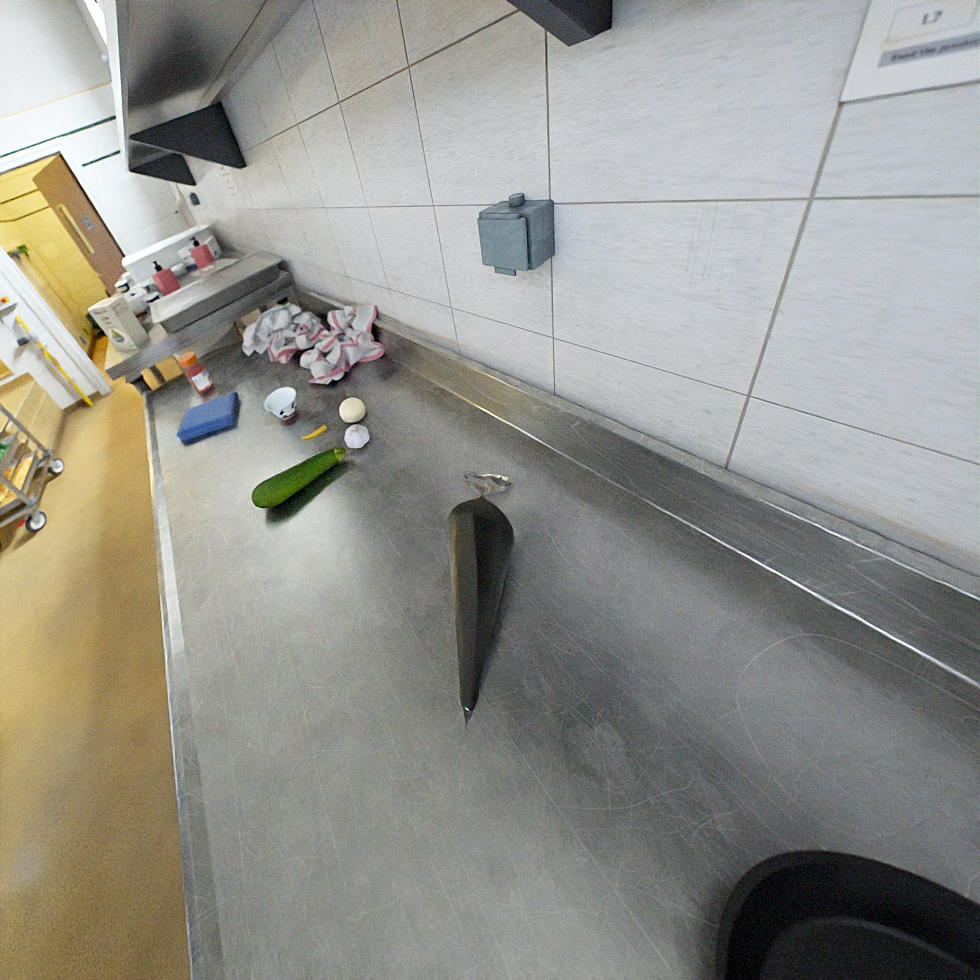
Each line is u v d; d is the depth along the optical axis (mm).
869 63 225
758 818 285
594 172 386
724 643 364
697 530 445
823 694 321
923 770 278
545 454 594
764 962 241
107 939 903
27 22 2673
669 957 256
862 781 283
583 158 388
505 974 270
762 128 276
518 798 331
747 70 269
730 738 319
